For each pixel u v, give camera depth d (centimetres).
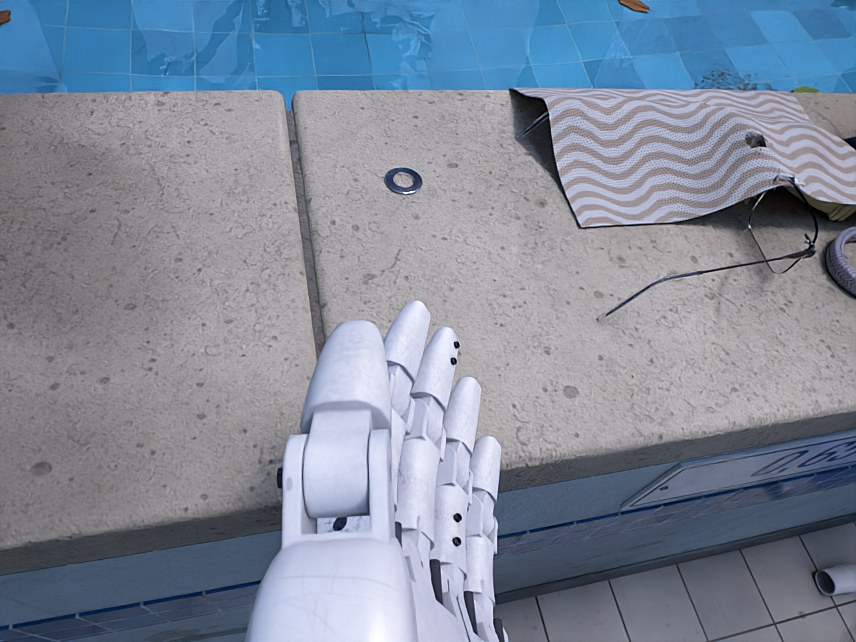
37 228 30.2
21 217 30.5
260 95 39.0
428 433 17.6
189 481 24.0
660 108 38.9
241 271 30.5
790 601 109.5
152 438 24.8
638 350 31.2
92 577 36.8
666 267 35.1
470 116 41.0
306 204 34.6
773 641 104.9
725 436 30.2
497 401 28.3
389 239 33.3
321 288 30.9
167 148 34.9
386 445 7.8
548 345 30.6
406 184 36.1
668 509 58.1
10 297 27.7
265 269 30.8
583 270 34.0
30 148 33.4
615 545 74.2
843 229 39.8
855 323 34.7
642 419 28.8
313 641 6.0
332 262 31.7
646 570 107.8
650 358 31.0
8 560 23.3
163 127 35.9
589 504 49.3
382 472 7.6
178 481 23.9
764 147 36.3
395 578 6.7
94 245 30.1
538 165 39.0
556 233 35.5
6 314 27.1
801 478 60.0
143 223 31.4
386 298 30.9
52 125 34.7
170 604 47.0
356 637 6.0
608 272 34.2
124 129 35.4
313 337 29.4
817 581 111.8
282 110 38.8
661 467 43.5
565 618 102.5
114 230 30.8
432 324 30.3
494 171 38.0
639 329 32.1
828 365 32.5
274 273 30.7
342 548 7.0
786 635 105.8
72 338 26.9
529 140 40.4
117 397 25.6
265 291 30.0
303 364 27.9
